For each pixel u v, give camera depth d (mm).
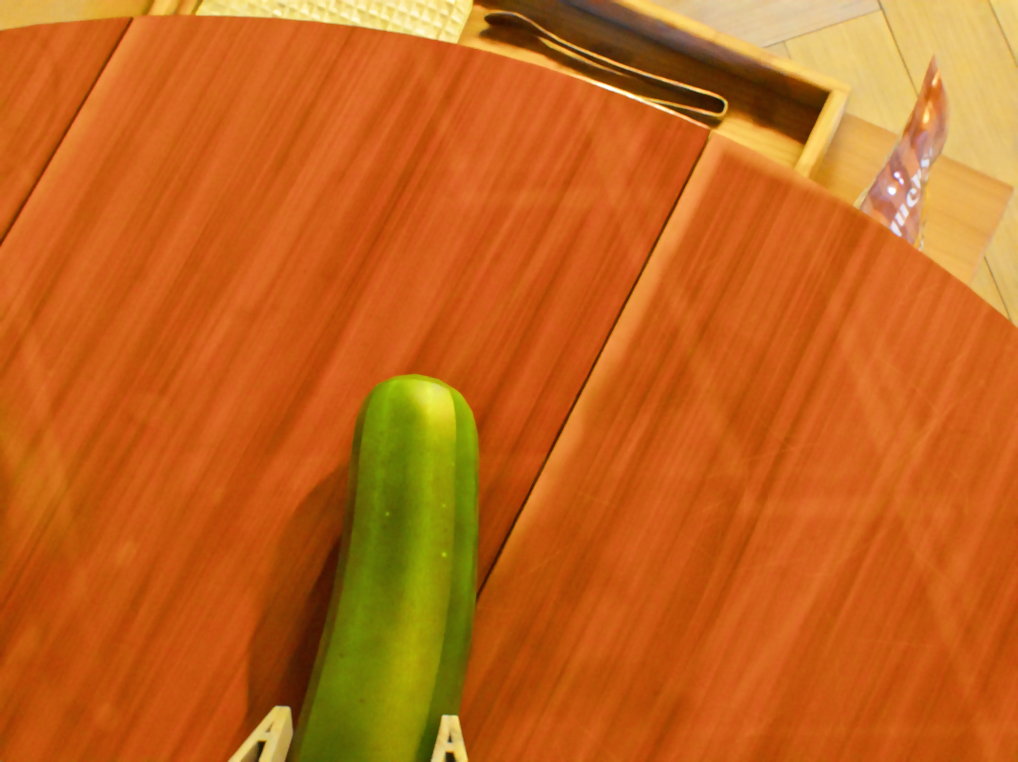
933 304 628
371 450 584
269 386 630
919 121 971
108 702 607
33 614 615
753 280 633
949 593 605
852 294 630
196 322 636
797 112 1180
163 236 644
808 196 639
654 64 1191
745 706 599
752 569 609
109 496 623
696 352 627
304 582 614
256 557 616
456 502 581
